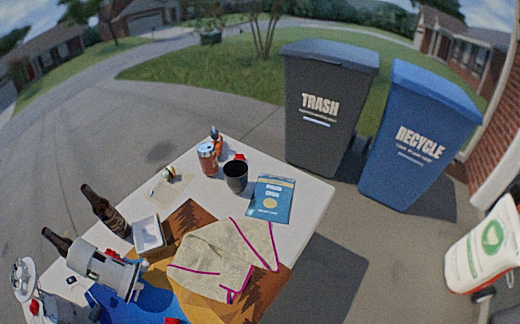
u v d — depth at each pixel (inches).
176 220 22.45
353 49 47.75
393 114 38.08
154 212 23.25
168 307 14.85
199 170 28.83
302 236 20.95
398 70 35.30
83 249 12.20
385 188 51.40
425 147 36.37
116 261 14.50
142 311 14.06
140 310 14.09
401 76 31.82
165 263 18.32
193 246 19.75
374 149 47.89
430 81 33.11
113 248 18.94
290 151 65.80
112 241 19.61
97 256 14.53
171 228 21.62
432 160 36.52
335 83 42.21
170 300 15.40
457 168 65.70
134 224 19.78
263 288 16.74
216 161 26.65
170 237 20.70
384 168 47.98
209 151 24.86
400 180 46.31
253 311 15.10
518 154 26.59
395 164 44.88
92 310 12.22
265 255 19.30
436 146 34.09
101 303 13.63
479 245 25.09
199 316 14.51
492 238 21.18
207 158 25.08
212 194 25.56
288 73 47.33
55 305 8.87
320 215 22.99
